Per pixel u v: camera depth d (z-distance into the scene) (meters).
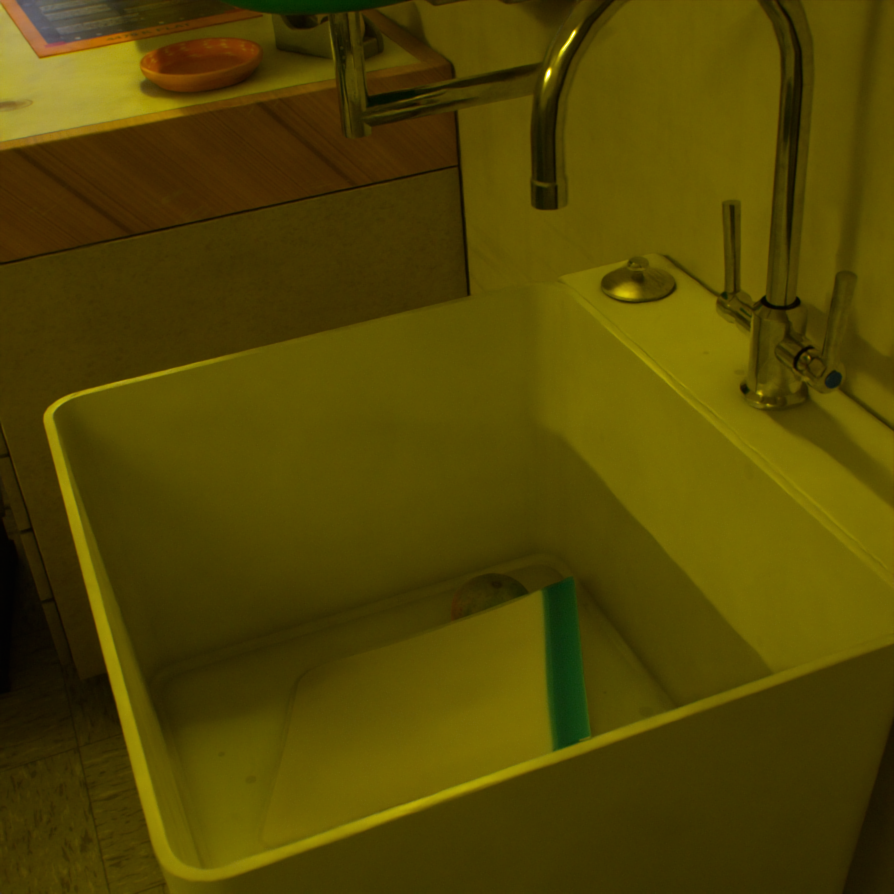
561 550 1.371
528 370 1.281
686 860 0.851
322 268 1.768
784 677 0.783
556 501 1.348
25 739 1.998
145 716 0.966
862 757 0.862
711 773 0.806
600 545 1.273
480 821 0.746
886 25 0.894
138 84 1.710
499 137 1.615
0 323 1.643
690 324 1.151
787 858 0.899
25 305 1.643
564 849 0.792
